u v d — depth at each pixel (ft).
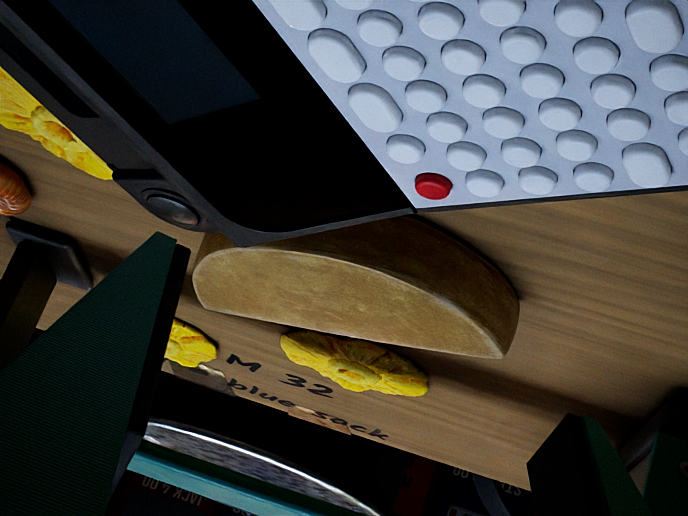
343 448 4.800
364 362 1.812
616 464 0.426
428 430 2.111
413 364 1.788
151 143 0.992
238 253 1.364
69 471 0.284
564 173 0.933
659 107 0.826
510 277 1.387
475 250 1.351
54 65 0.904
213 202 1.069
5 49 0.964
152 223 1.619
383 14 0.798
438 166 0.966
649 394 1.584
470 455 2.173
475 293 1.328
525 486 2.250
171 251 0.395
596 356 1.523
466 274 1.323
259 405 4.711
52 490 0.275
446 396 1.892
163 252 0.392
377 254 1.291
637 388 1.579
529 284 1.387
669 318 1.342
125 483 6.203
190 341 2.041
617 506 0.401
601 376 1.582
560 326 1.471
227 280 1.451
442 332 1.378
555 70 0.813
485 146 0.924
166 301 0.372
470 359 1.693
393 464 5.071
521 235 1.276
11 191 1.586
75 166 1.481
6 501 0.265
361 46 0.841
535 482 0.444
